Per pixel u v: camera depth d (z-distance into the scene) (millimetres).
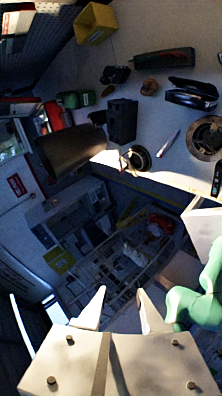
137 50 312
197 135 328
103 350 70
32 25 272
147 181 2000
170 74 303
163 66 286
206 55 213
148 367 58
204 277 446
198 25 174
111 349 75
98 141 623
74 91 526
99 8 224
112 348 76
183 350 70
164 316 977
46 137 508
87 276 3284
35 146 612
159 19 212
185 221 703
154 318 123
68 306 2929
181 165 446
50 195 2641
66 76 613
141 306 153
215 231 581
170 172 496
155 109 402
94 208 2788
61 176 536
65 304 3016
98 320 118
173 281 1239
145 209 2164
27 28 250
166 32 229
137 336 91
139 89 397
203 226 625
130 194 2506
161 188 1864
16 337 1463
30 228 1983
